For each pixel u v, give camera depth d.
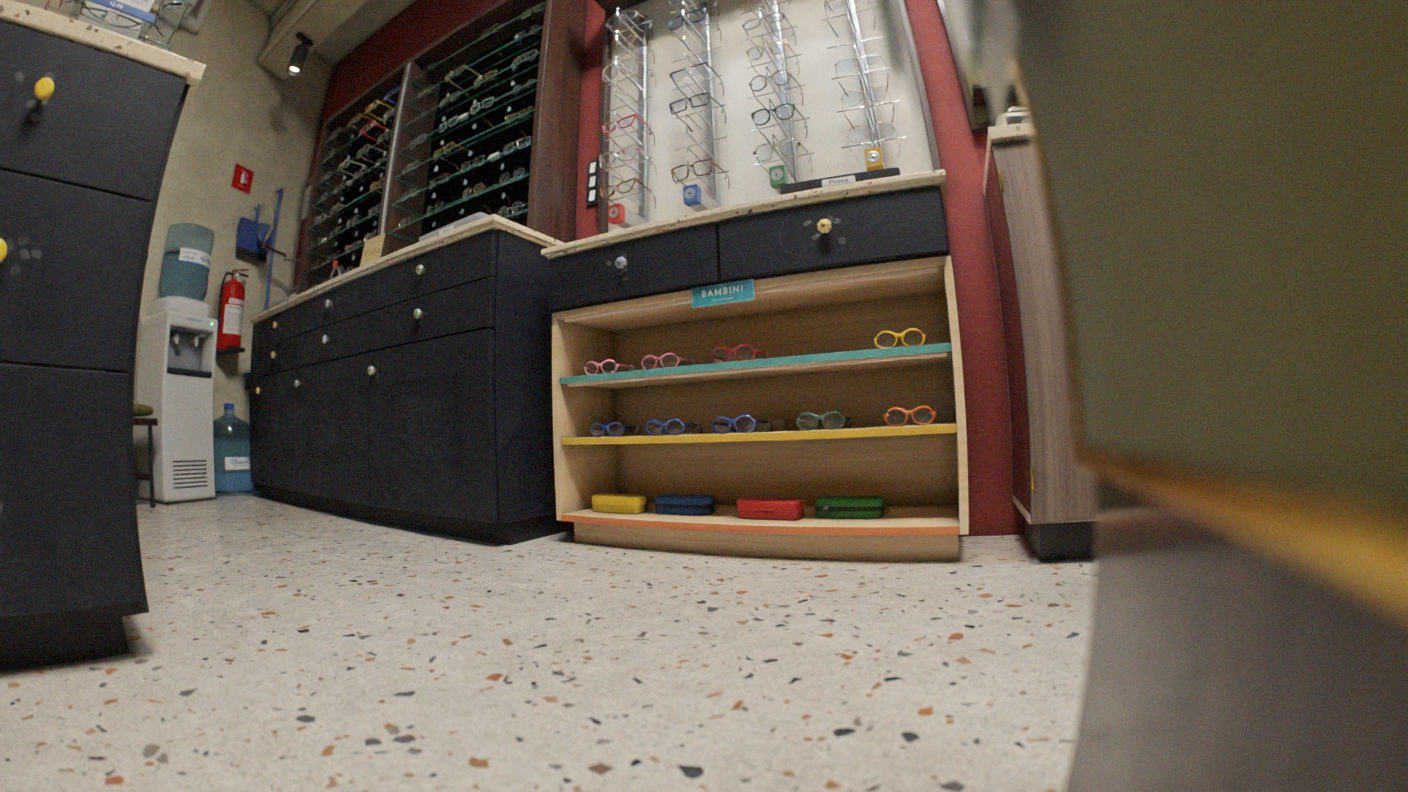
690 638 0.760
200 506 1.742
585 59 1.927
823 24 1.497
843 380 1.437
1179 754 0.084
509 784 0.386
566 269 1.469
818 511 1.259
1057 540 0.962
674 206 1.683
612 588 1.031
